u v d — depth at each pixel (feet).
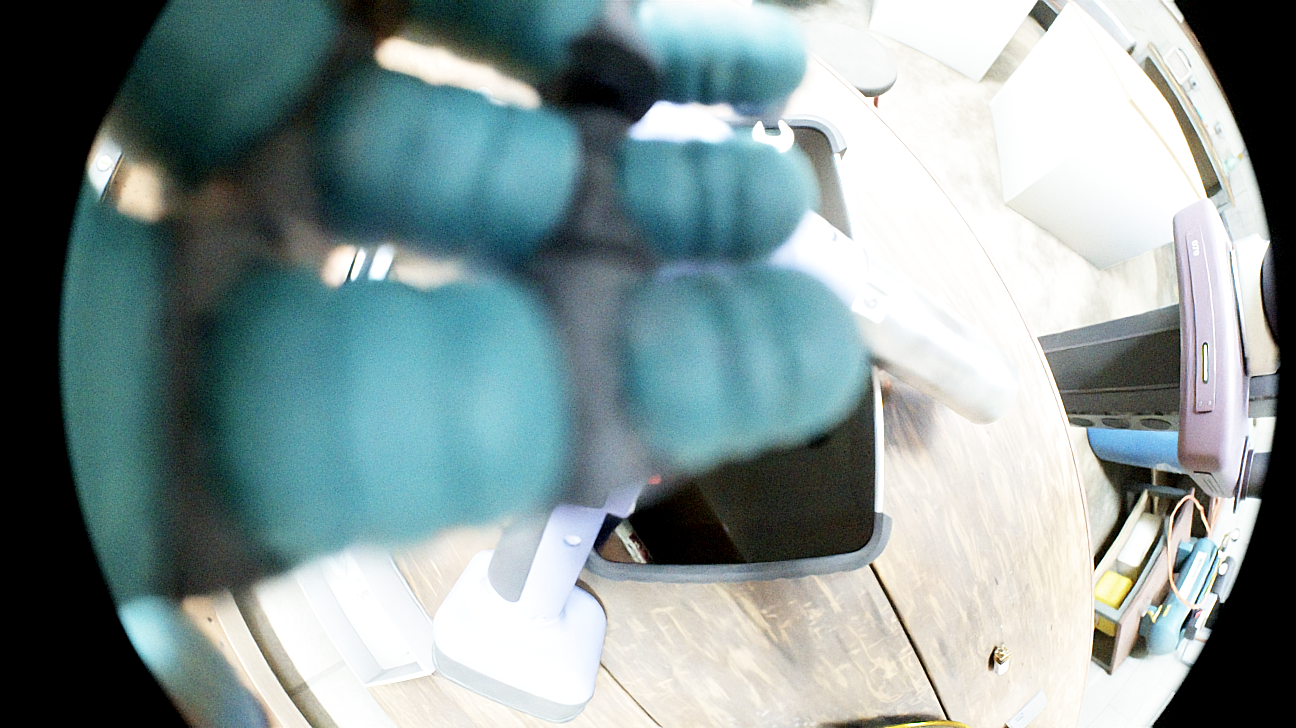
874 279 0.327
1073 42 1.222
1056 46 1.546
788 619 0.528
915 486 0.527
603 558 0.468
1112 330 0.954
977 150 3.387
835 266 0.322
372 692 0.602
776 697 0.503
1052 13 2.788
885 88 2.287
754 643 0.529
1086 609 0.370
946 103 3.511
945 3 2.554
